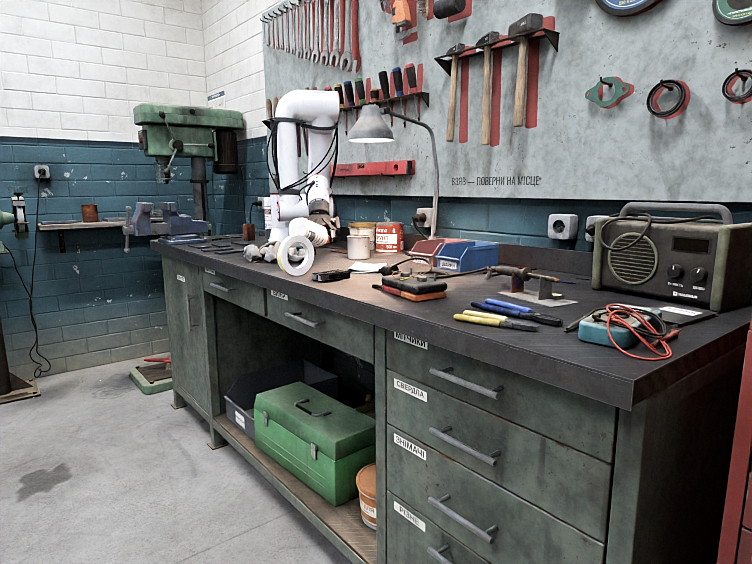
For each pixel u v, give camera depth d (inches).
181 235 92.93
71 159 121.79
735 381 40.92
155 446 91.07
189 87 136.14
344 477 64.04
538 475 35.48
